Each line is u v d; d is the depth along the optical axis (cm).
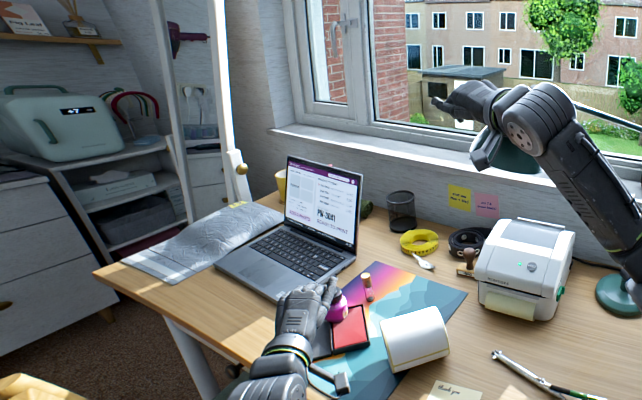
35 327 128.7
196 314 66.2
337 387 41.9
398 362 54.7
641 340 66.9
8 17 133.8
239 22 122.4
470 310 74.5
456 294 78.6
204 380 95.7
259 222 95.0
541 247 74.6
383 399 53.1
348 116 130.0
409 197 105.6
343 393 42.3
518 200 99.7
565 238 77.2
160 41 112.0
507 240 76.8
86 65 152.7
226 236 86.6
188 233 88.5
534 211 99.0
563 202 94.9
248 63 127.3
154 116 173.3
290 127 133.2
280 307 47.5
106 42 148.4
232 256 82.1
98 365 129.6
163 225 162.1
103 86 157.6
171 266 78.9
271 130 129.2
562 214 96.1
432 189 109.9
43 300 128.4
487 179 97.9
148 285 73.2
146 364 128.7
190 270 77.9
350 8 113.0
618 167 96.9
